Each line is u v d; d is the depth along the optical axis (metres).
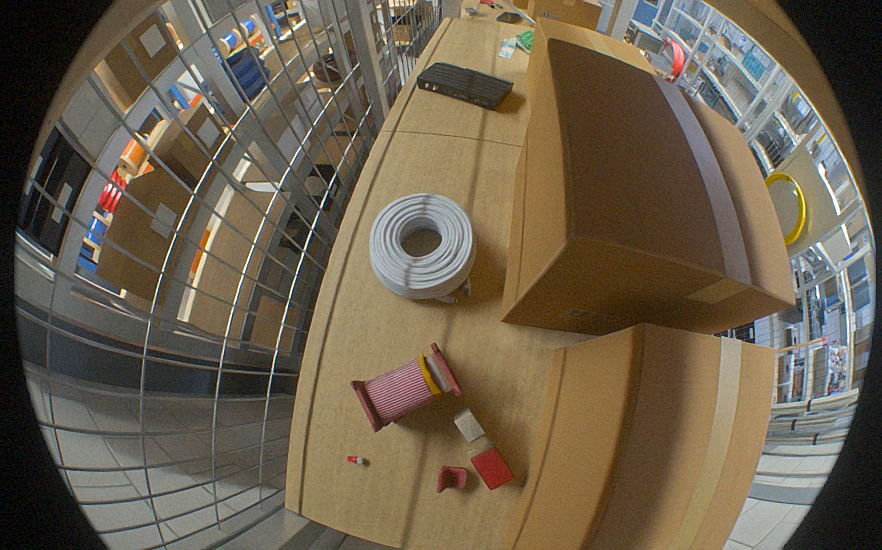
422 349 0.434
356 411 0.403
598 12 0.679
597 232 0.159
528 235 0.313
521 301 0.315
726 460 0.140
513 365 0.422
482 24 0.797
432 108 0.604
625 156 0.180
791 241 0.490
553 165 0.227
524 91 0.628
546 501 0.258
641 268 0.178
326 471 0.368
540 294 0.279
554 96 0.231
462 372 0.421
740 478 0.124
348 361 0.429
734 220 0.163
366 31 0.462
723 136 0.206
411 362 0.356
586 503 0.180
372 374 0.422
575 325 0.382
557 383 0.371
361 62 0.529
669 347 0.190
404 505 0.350
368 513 0.344
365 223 0.505
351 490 0.358
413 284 0.409
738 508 0.104
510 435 0.387
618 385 0.213
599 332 0.401
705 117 0.215
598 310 0.294
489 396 0.408
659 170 0.177
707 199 0.169
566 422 0.299
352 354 0.432
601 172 0.174
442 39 0.743
